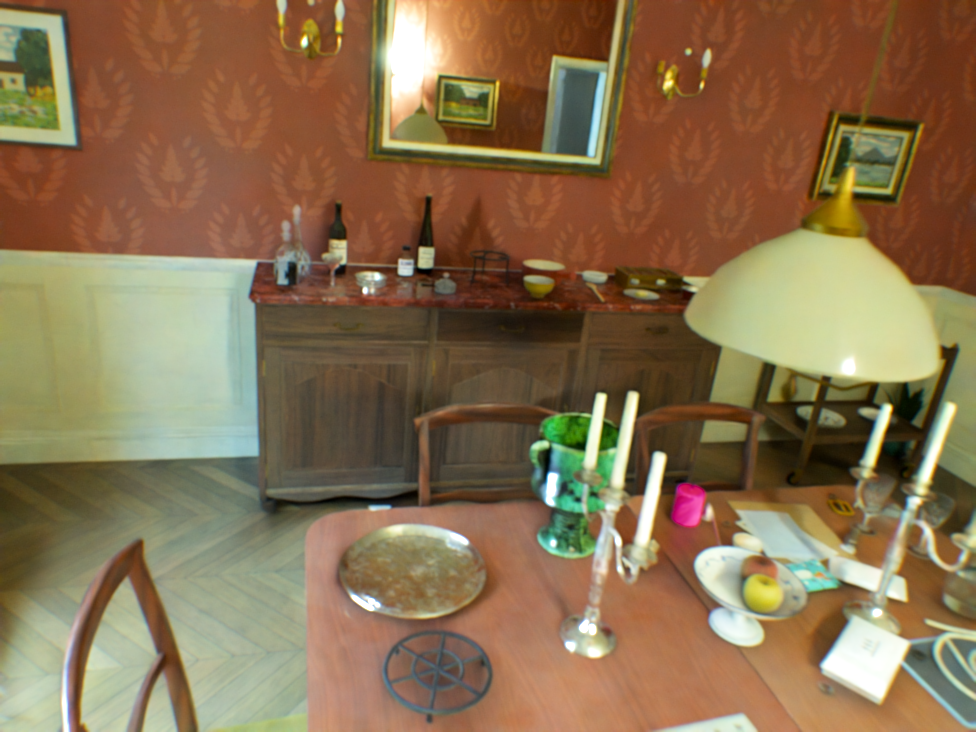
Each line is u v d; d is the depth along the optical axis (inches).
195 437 131.08
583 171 129.34
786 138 138.15
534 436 124.47
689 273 144.25
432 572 60.67
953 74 141.79
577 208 133.09
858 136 43.54
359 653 51.31
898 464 159.71
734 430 161.70
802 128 138.18
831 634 58.29
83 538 106.92
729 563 59.58
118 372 123.85
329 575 59.17
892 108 141.33
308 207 121.17
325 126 116.98
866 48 135.13
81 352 121.07
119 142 110.57
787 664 54.50
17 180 109.15
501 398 119.96
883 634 55.86
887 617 59.63
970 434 154.50
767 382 153.26
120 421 127.20
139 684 82.64
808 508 77.24
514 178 128.00
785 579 57.62
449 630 54.42
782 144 138.43
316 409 112.49
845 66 135.47
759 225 144.00
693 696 50.53
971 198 154.34
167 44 107.21
